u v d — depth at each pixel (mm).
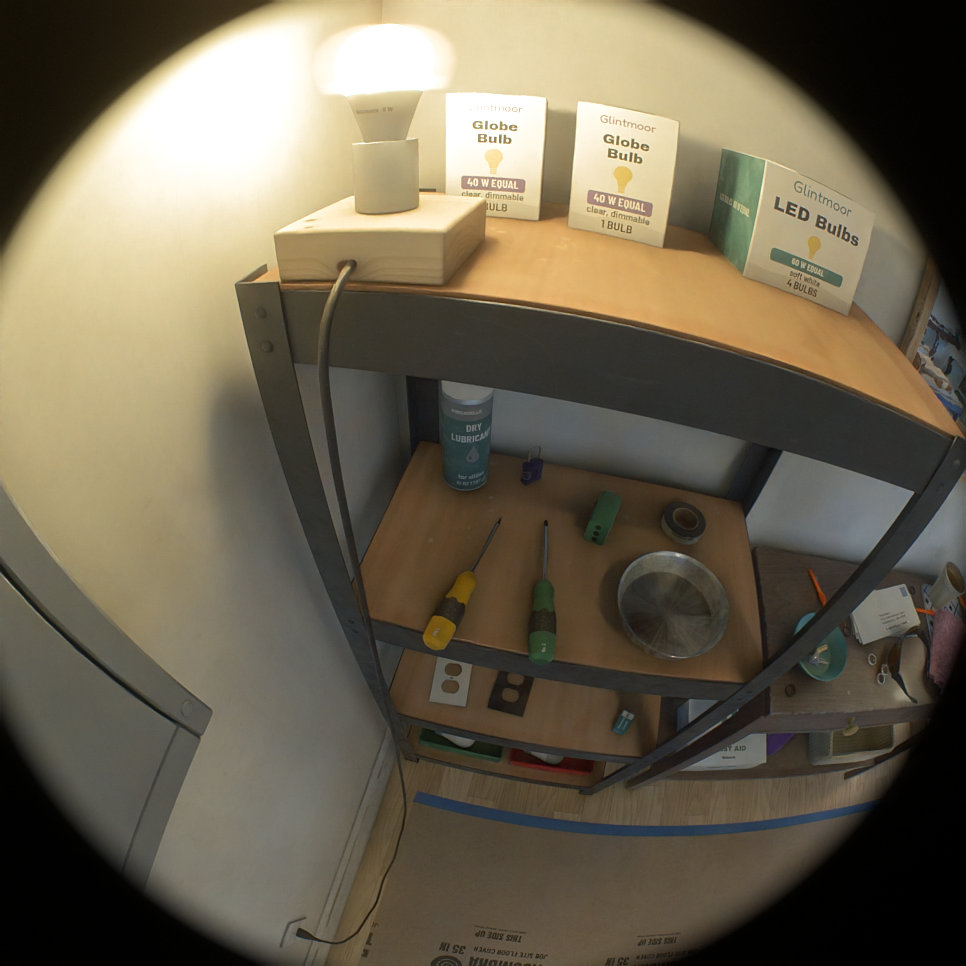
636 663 497
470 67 367
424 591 567
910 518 237
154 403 259
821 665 553
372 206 248
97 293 184
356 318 264
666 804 1048
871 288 391
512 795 1109
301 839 584
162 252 224
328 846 720
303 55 254
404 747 1053
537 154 327
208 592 352
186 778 311
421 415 732
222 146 232
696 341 222
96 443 213
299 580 525
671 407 253
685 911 767
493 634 528
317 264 249
